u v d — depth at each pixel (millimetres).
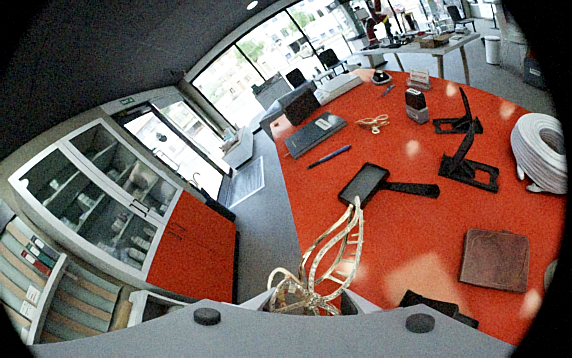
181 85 3160
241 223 2051
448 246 133
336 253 251
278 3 2140
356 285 195
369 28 1230
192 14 1157
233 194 2735
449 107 228
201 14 1276
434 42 545
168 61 1842
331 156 411
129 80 1373
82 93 748
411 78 349
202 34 1832
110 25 467
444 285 110
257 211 2002
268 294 73
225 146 3118
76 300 393
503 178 93
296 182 444
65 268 425
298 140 551
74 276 466
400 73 442
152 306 869
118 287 729
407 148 271
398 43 908
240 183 2833
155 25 899
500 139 108
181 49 1815
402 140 290
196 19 1318
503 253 59
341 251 97
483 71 659
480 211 114
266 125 1943
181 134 2553
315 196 367
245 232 1882
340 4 1678
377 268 191
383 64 2451
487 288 61
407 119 310
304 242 307
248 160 3259
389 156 294
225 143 3074
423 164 227
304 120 681
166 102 2509
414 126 284
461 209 141
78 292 443
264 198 2087
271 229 1650
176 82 2968
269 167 2541
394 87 417
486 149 132
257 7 1996
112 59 810
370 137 364
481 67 687
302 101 637
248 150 3147
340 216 292
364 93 515
